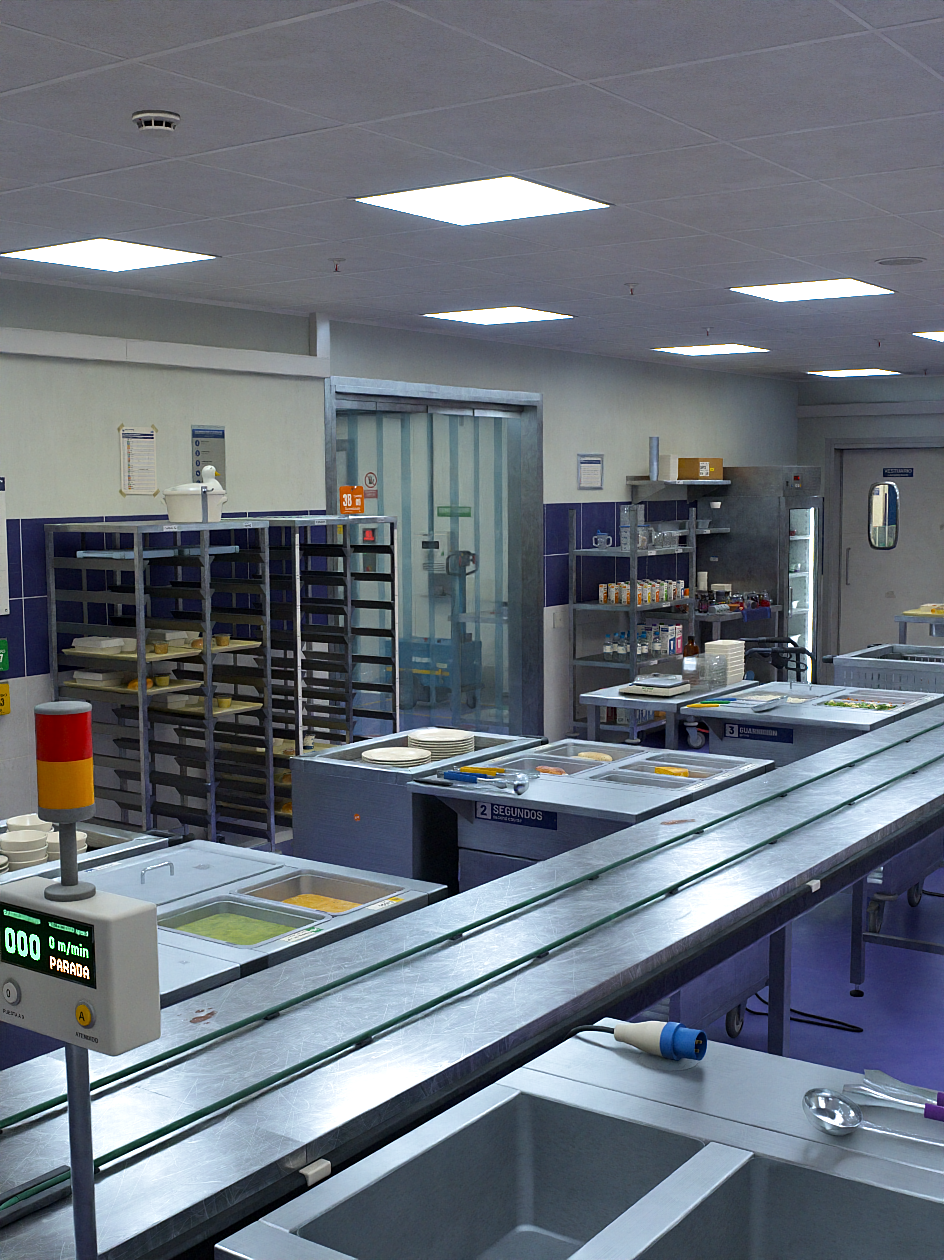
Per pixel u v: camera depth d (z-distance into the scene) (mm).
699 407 11092
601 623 10064
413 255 5632
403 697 11796
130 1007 1534
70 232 5030
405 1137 2020
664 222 4943
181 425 6822
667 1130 2040
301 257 5656
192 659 6185
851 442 12348
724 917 3055
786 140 3749
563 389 9512
